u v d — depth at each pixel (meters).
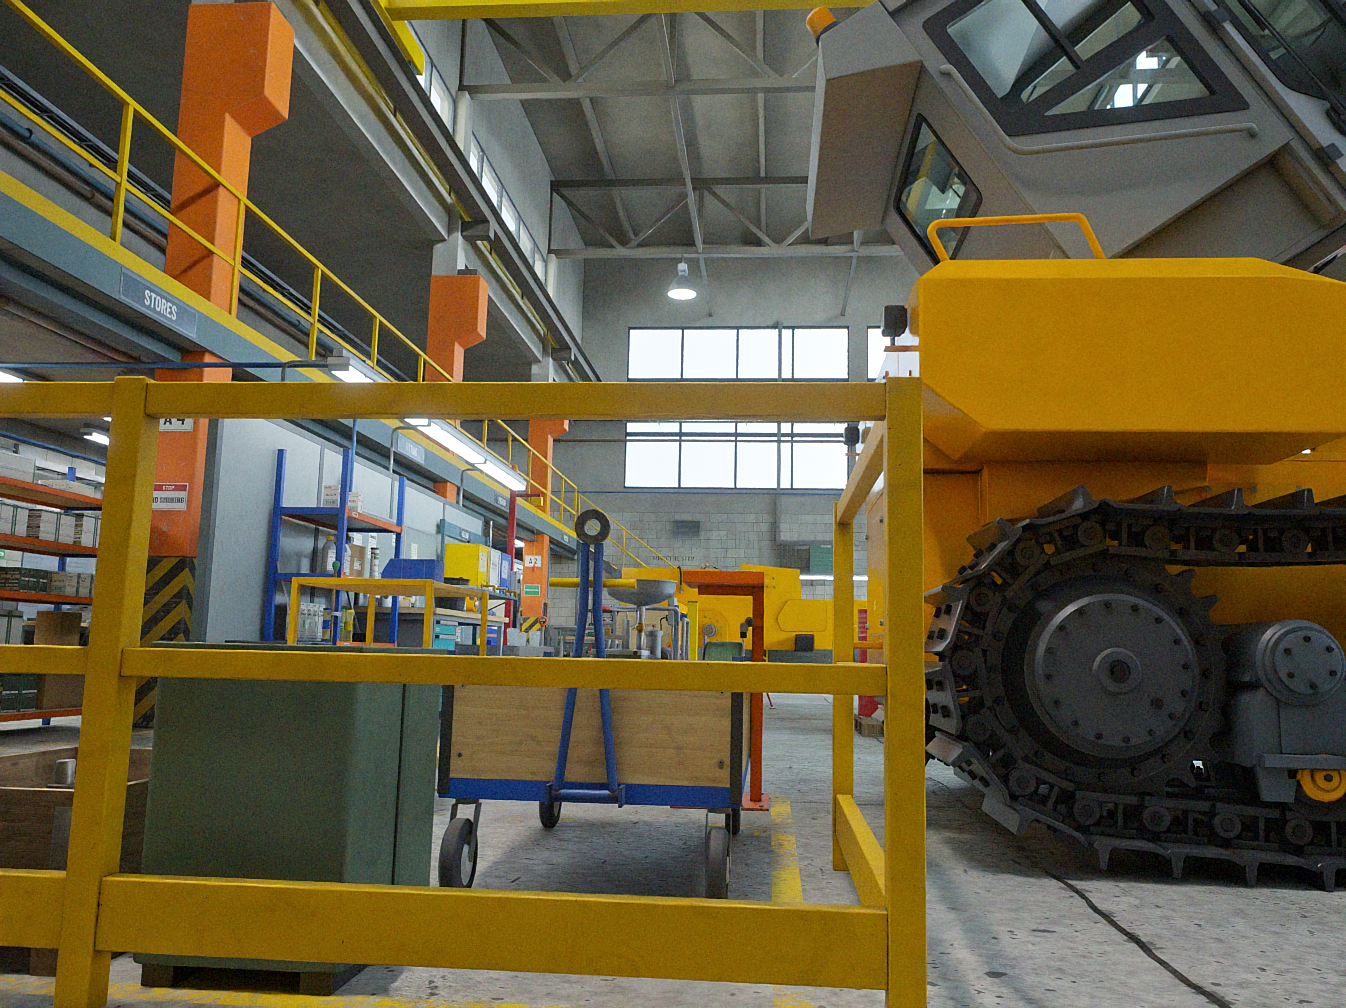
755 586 4.506
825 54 3.853
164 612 7.636
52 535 6.977
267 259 15.173
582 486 23.898
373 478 7.894
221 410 1.865
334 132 11.372
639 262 24.512
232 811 1.909
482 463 9.051
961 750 3.053
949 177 4.475
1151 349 3.168
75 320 6.742
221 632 5.732
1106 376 3.168
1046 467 3.631
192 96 8.188
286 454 6.475
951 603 3.264
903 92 4.025
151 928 1.750
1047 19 3.833
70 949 1.749
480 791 2.601
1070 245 3.710
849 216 5.108
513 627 10.640
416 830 2.244
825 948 1.656
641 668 1.740
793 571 12.333
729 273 24.291
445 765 2.613
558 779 2.542
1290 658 2.997
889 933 1.644
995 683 3.247
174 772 1.928
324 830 1.890
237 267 8.290
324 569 6.279
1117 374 3.166
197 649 1.812
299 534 6.666
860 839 2.323
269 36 8.207
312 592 6.856
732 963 1.665
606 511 23.770
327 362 6.104
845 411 1.770
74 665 1.824
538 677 1.753
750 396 1.787
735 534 23.454
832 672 1.713
